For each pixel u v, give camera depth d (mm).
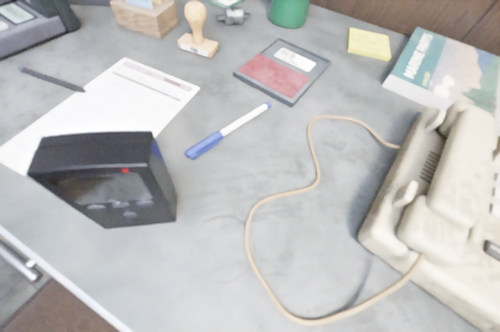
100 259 212
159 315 192
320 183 274
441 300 203
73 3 447
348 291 214
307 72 388
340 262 227
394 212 215
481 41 451
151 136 157
